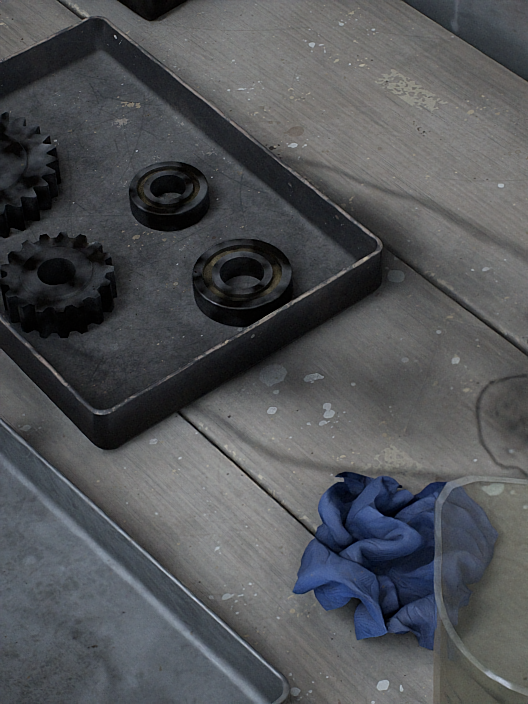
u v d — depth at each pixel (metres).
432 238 1.136
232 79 1.247
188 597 0.919
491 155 1.186
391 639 0.938
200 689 0.917
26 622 0.948
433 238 1.135
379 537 0.954
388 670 0.926
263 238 1.136
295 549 0.978
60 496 0.987
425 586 0.950
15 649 0.937
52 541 0.983
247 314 1.076
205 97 1.235
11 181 1.148
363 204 1.158
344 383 1.056
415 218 1.148
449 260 1.122
